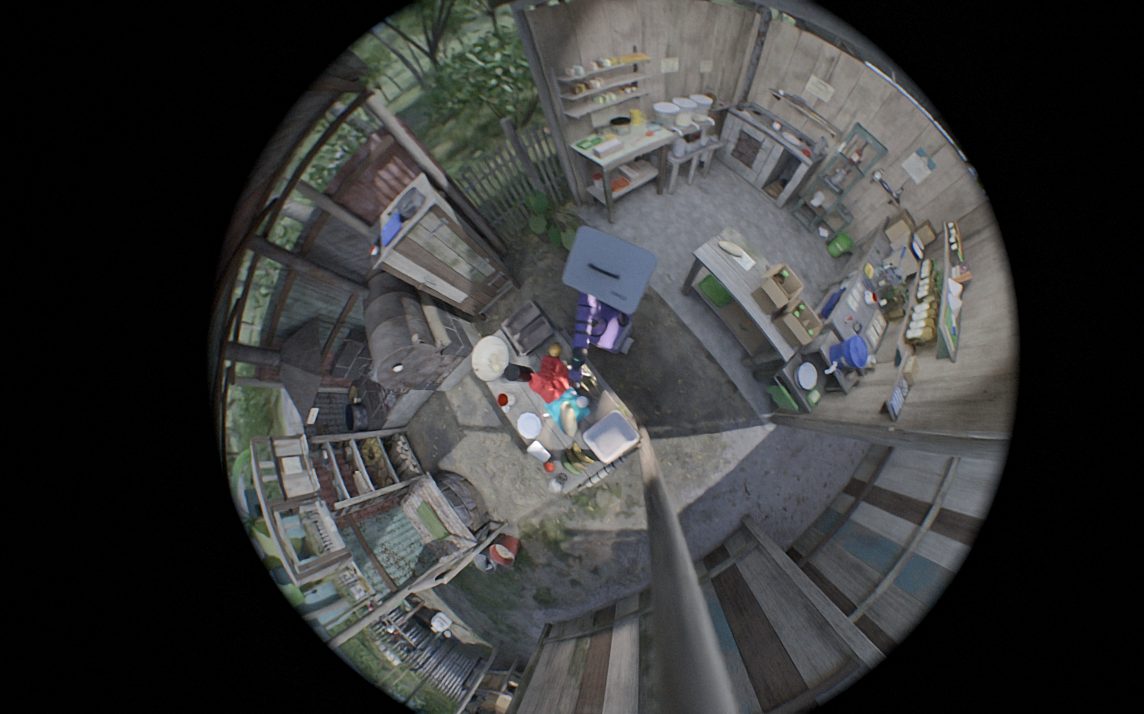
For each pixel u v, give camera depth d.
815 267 2.170
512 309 2.381
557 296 2.355
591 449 1.297
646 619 1.345
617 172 2.203
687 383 2.123
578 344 1.075
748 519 1.770
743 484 1.919
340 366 1.494
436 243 1.252
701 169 2.436
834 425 1.135
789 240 2.247
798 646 0.395
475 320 2.407
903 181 0.819
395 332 1.297
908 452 1.155
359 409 1.667
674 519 0.493
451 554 1.591
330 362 1.468
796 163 1.935
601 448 1.290
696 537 1.872
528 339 1.421
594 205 2.503
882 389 0.880
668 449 2.048
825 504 1.741
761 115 1.664
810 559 1.335
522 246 2.497
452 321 1.994
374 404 1.748
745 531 1.737
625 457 1.363
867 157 1.041
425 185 1.025
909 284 1.058
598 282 0.815
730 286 1.497
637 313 2.258
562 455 1.280
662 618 0.200
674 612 0.201
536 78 0.916
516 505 2.069
